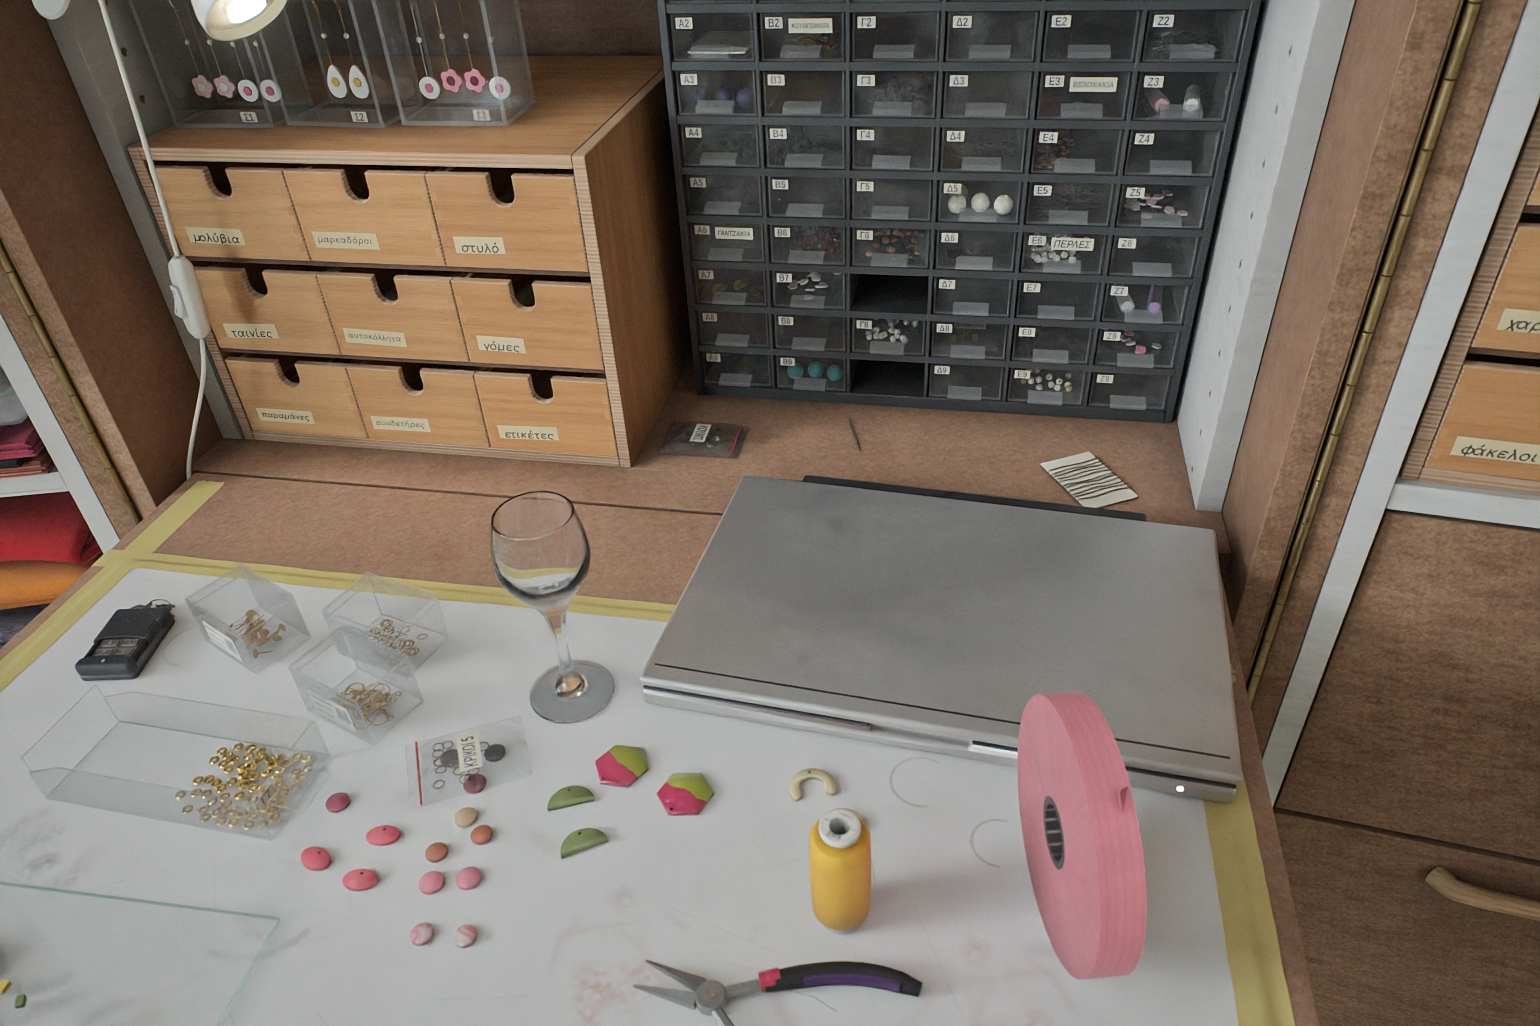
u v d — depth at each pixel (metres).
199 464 0.858
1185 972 0.474
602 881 0.525
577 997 0.478
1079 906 0.434
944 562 0.677
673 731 0.602
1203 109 0.727
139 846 0.555
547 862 0.536
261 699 0.638
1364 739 0.725
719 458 0.831
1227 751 0.543
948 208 0.803
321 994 0.484
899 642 0.619
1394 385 0.572
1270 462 0.637
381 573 0.734
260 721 0.623
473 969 0.491
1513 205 0.512
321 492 0.818
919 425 0.856
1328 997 0.896
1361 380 0.576
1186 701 0.572
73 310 0.735
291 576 0.731
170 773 0.594
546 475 0.822
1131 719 0.564
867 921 0.501
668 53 0.745
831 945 0.492
